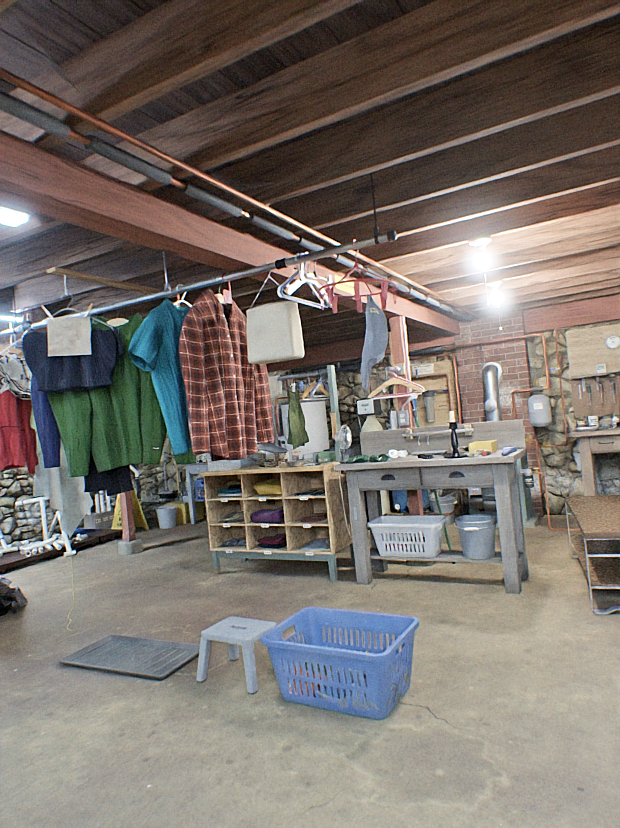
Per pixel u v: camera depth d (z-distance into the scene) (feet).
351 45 5.286
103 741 7.527
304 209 8.578
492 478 11.730
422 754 6.556
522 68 5.826
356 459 13.157
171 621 11.976
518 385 18.801
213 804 6.055
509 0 4.622
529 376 18.803
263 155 7.337
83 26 4.803
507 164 7.179
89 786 6.591
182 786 6.411
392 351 14.634
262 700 8.188
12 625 12.808
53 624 12.578
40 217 7.439
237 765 6.697
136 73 4.795
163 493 26.253
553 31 4.517
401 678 7.815
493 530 12.298
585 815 5.393
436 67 4.919
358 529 13.212
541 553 14.367
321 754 6.746
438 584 12.677
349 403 22.051
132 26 4.797
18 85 4.400
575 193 9.210
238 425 8.731
